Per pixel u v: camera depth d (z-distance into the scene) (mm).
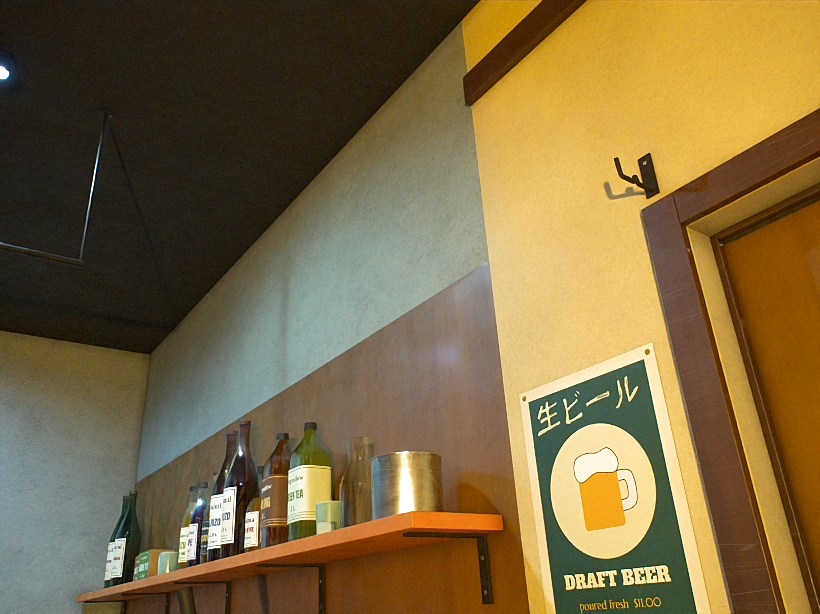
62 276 2839
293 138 2106
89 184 2267
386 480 1274
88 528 3210
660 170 1112
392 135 1903
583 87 1302
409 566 1445
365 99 1964
